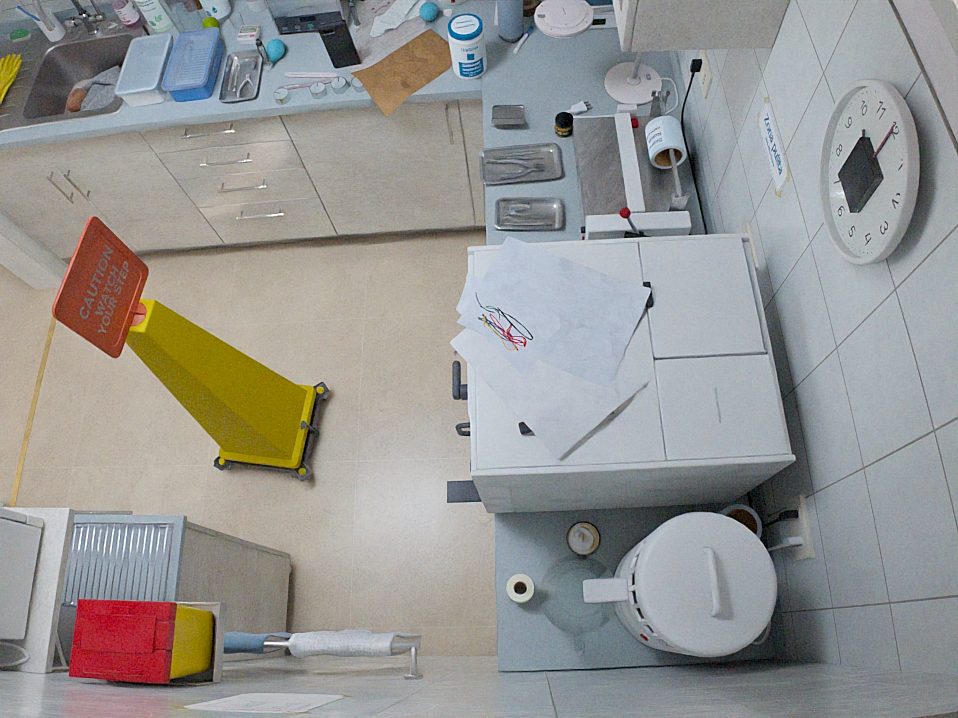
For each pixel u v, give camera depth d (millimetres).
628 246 1243
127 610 948
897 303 842
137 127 2033
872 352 915
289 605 2278
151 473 2505
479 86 1956
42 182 2302
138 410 2614
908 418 826
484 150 1834
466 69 1927
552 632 1358
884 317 877
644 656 1325
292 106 1988
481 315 1208
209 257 2876
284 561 2207
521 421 1127
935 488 766
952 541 730
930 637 771
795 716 557
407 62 2014
